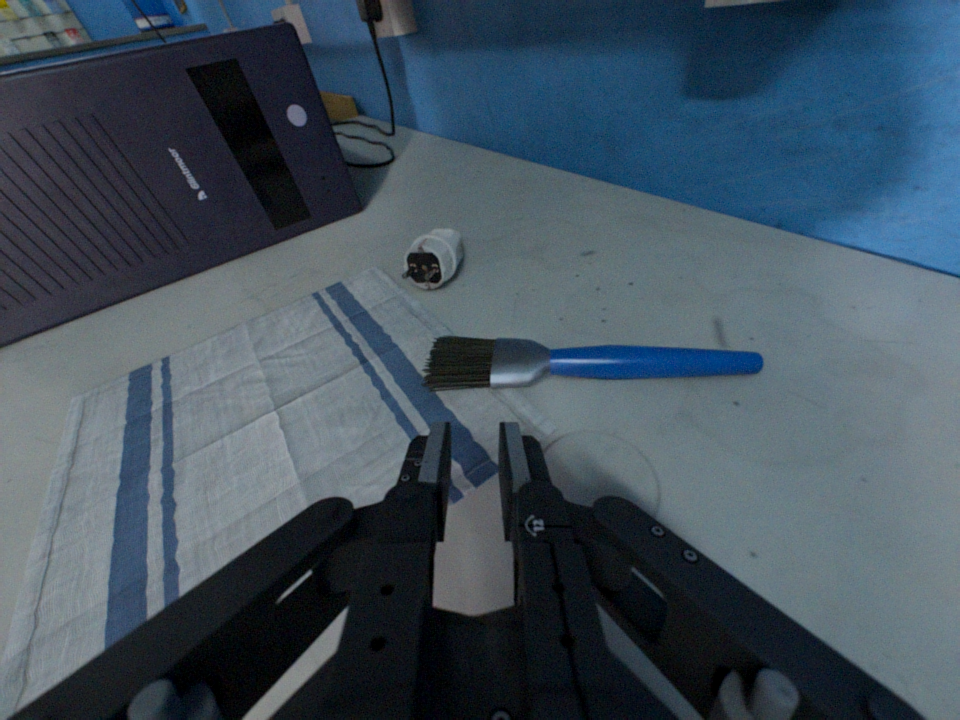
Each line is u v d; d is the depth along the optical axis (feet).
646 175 1.306
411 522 0.279
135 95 1.006
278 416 0.762
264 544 0.257
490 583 0.500
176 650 0.192
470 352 0.739
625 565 0.288
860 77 0.794
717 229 1.058
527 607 0.200
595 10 1.172
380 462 0.652
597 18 1.179
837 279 0.839
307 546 0.256
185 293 1.220
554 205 1.318
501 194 1.456
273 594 0.232
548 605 0.202
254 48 1.087
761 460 0.569
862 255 0.887
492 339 0.780
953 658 0.392
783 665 0.191
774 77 0.906
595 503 0.303
